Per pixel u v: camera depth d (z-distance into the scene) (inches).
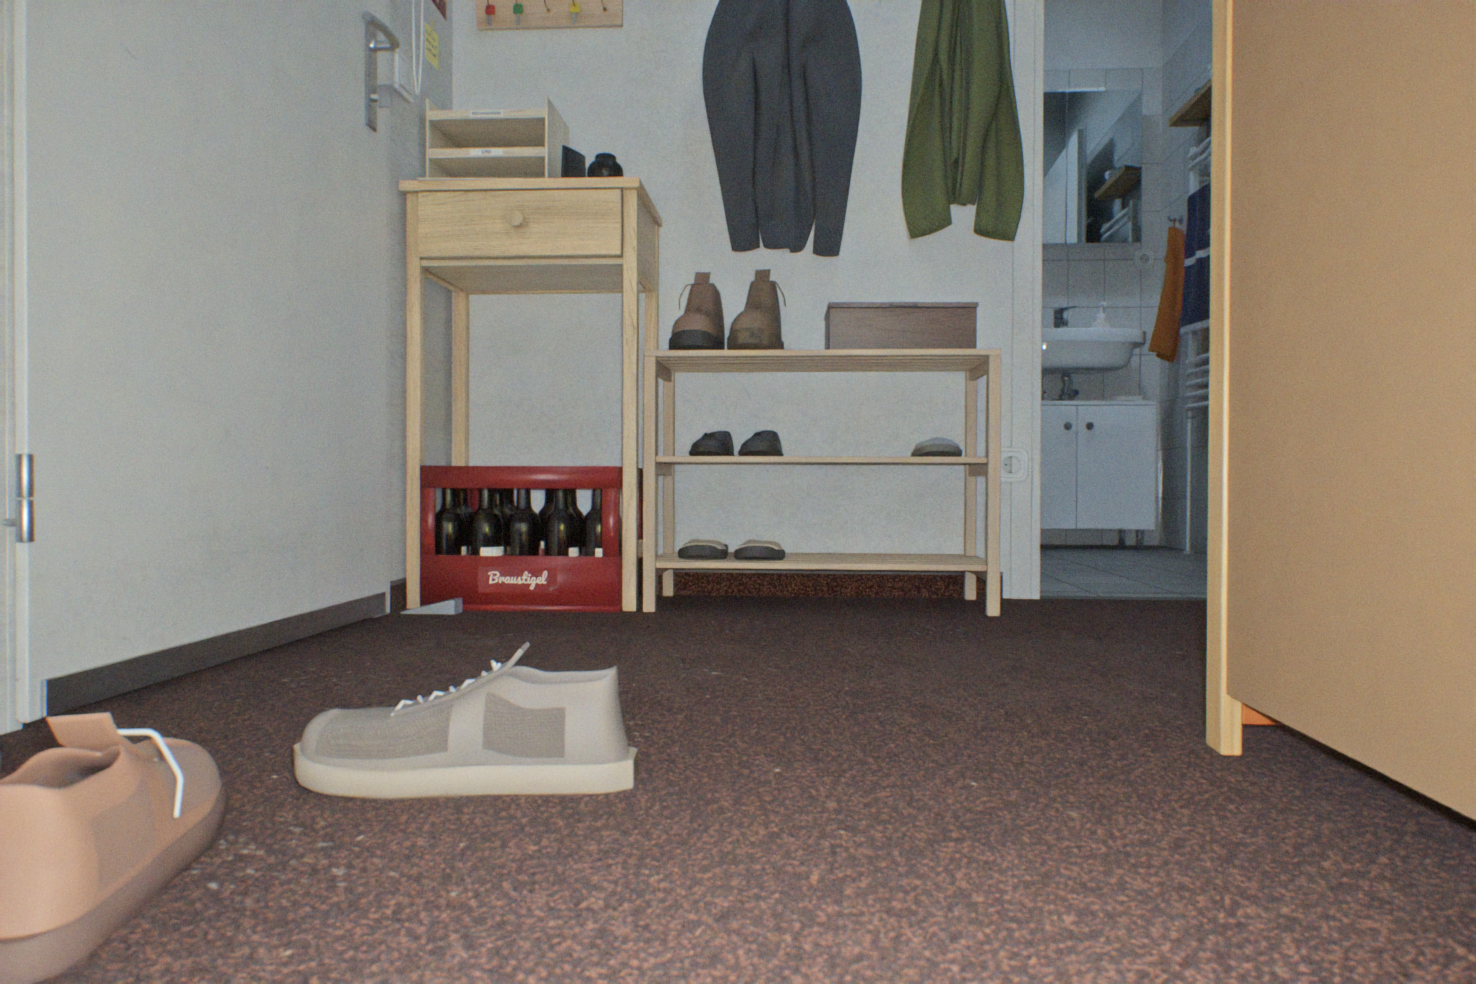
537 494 90.17
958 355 76.01
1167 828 29.23
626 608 77.74
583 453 89.86
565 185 76.98
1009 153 85.97
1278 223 33.07
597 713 32.39
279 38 58.71
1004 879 25.42
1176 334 152.93
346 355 67.43
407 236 78.54
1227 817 30.21
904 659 57.02
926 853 27.18
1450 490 24.18
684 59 88.90
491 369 90.32
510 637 64.50
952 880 25.34
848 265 88.16
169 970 20.54
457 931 22.37
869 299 88.08
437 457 86.99
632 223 77.39
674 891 24.60
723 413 89.02
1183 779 34.08
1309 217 31.03
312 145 62.68
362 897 24.17
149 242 47.19
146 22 46.91
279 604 58.99
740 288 88.80
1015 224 85.97
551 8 88.98
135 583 46.32
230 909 23.47
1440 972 20.66
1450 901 24.18
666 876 25.53
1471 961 21.14
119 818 22.54
